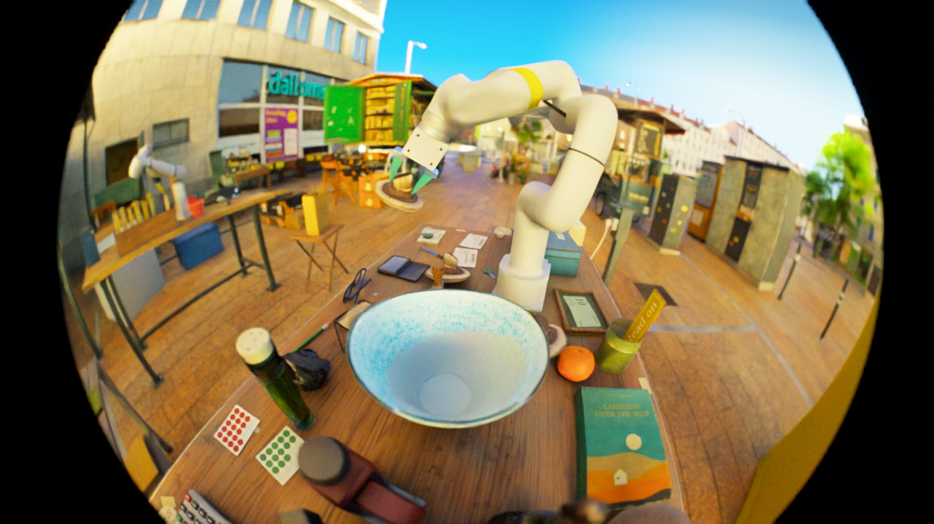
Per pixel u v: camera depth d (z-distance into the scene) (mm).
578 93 416
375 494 125
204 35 2088
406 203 493
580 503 65
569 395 334
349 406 286
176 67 1793
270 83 5156
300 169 6845
